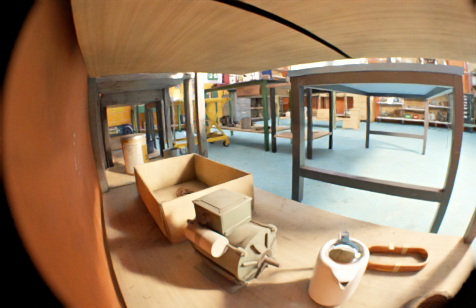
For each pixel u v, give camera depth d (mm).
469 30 88
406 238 333
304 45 363
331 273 209
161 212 408
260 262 292
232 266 277
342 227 469
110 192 683
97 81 675
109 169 1060
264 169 1645
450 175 411
